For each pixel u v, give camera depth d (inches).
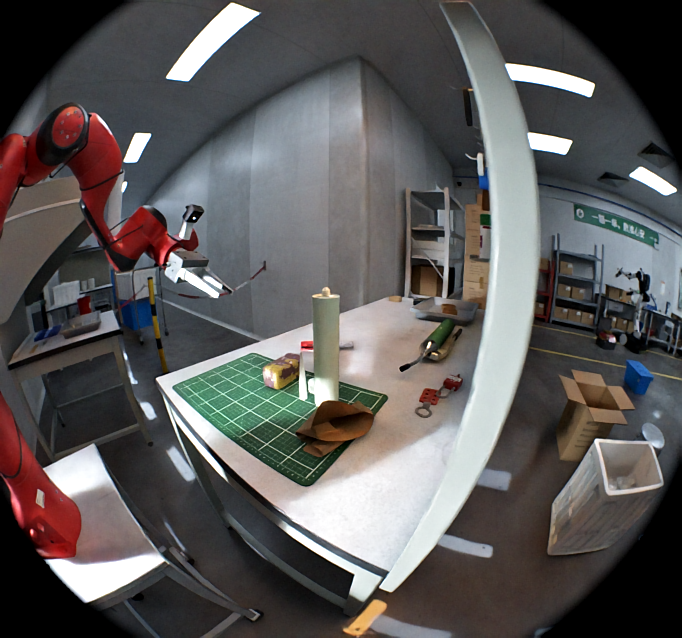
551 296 153.57
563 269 130.55
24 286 16.81
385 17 33.07
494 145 2.74
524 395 64.73
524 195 2.72
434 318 43.68
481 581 15.86
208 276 22.67
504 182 2.86
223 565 21.41
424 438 15.84
